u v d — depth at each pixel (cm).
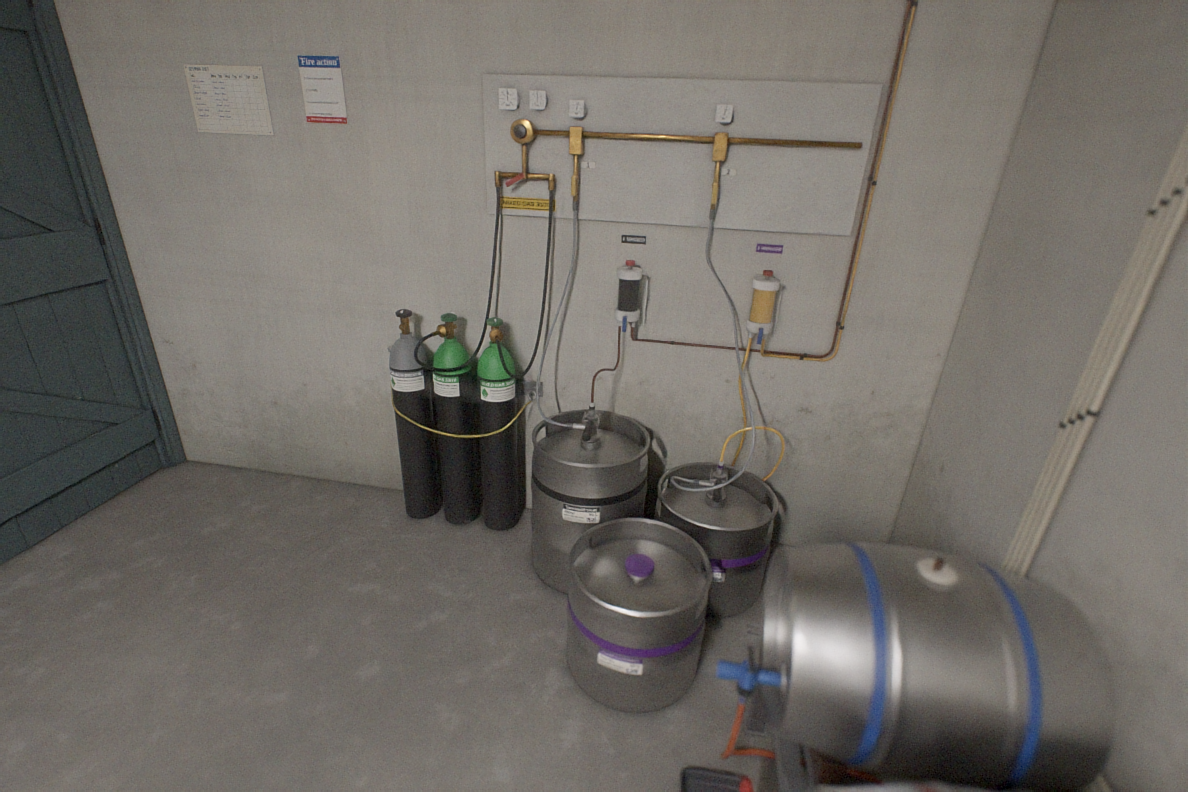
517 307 208.8
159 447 256.3
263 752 145.5
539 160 185.6
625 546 175.1
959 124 162.8
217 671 166.3
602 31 169.5
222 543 216.6
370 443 245.4
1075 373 126.4
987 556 152.7
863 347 192.3
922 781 98.1
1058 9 147.4
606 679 155.8
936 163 167.6
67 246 209.5
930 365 190.7
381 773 141.9
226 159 206.3
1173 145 106.7
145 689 160.3
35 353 204.7
